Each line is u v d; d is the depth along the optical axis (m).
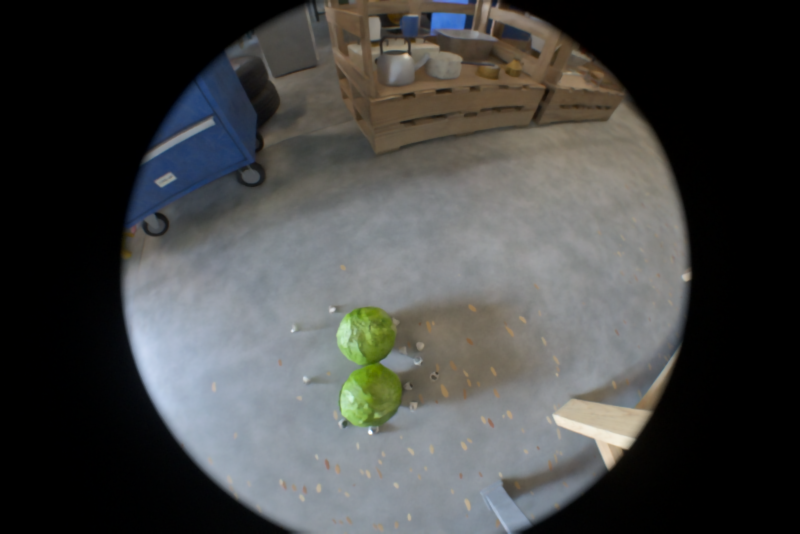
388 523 0.381
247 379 0.520
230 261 0.674
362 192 0.804
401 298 0.633
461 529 0.371
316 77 1.348
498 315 0.614
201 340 0.555
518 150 0.954
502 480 0.425
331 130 0.993
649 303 0.626
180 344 0.543
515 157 0.927
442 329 0.596
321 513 0.383
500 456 0.453
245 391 0.505
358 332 0.465
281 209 0.770
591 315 0.611
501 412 0.502
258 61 0.839
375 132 0.795
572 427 0.415
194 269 0.658
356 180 0.832
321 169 0.862
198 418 0.456
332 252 0.693
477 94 0.787
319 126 1.014
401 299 0.631
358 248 0.701
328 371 0.543
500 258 0.694
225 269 0.661
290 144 0.950
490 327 0.599
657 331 0.578
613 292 0.646
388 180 0.833
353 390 0.402
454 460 0.453
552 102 0.947
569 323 0.602
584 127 1.146
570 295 0.641
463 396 0.522
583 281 0.663
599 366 0.541
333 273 0.662
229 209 0.776
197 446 0.421
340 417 0.495
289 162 0.888
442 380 0.539
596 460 0.423
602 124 1.213
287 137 0.979
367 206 0.775
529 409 0.502
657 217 0.827
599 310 0.618
